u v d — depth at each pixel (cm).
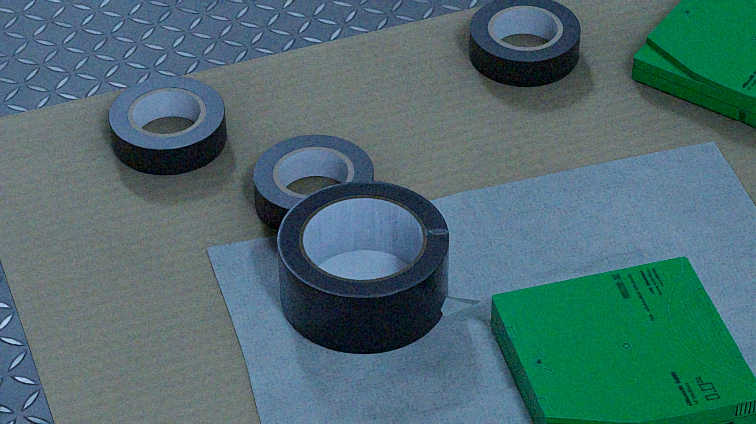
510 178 109.2
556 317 97.8
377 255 104.1
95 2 252.2
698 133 111.9
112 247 105.4
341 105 114.2
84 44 244.7
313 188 108.8
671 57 113.9
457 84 115.5
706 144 111.1
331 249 103.6
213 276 103.6
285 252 98.9
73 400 97.1
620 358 95.7
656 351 96.0
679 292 99.1
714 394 93.9
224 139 111.3
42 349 99.7
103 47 244.1
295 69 116.7
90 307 102.0
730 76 112.3
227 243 105.5
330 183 109.1
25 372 198.8
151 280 103.4
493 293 102.1
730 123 112.5
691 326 97.3
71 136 112.3
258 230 106.3
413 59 117.3
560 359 95.7
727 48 114.2
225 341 100.1
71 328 100.8
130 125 110.0
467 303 101.1
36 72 240.3
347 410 96.3
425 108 113.9
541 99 114.4
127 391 97.5
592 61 117.0
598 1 121.5
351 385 97.6
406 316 98.1
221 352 99.5
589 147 111.1
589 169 109.6
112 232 106.2
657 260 104.0
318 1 250.7
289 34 245.0
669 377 94.7
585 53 117.6
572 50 115.1
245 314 101.4
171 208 107.6
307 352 99.3
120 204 107.9
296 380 97.9
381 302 96.8
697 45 114.5
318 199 101.9
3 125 113.1
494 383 97.6
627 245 104.9
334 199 101.8
